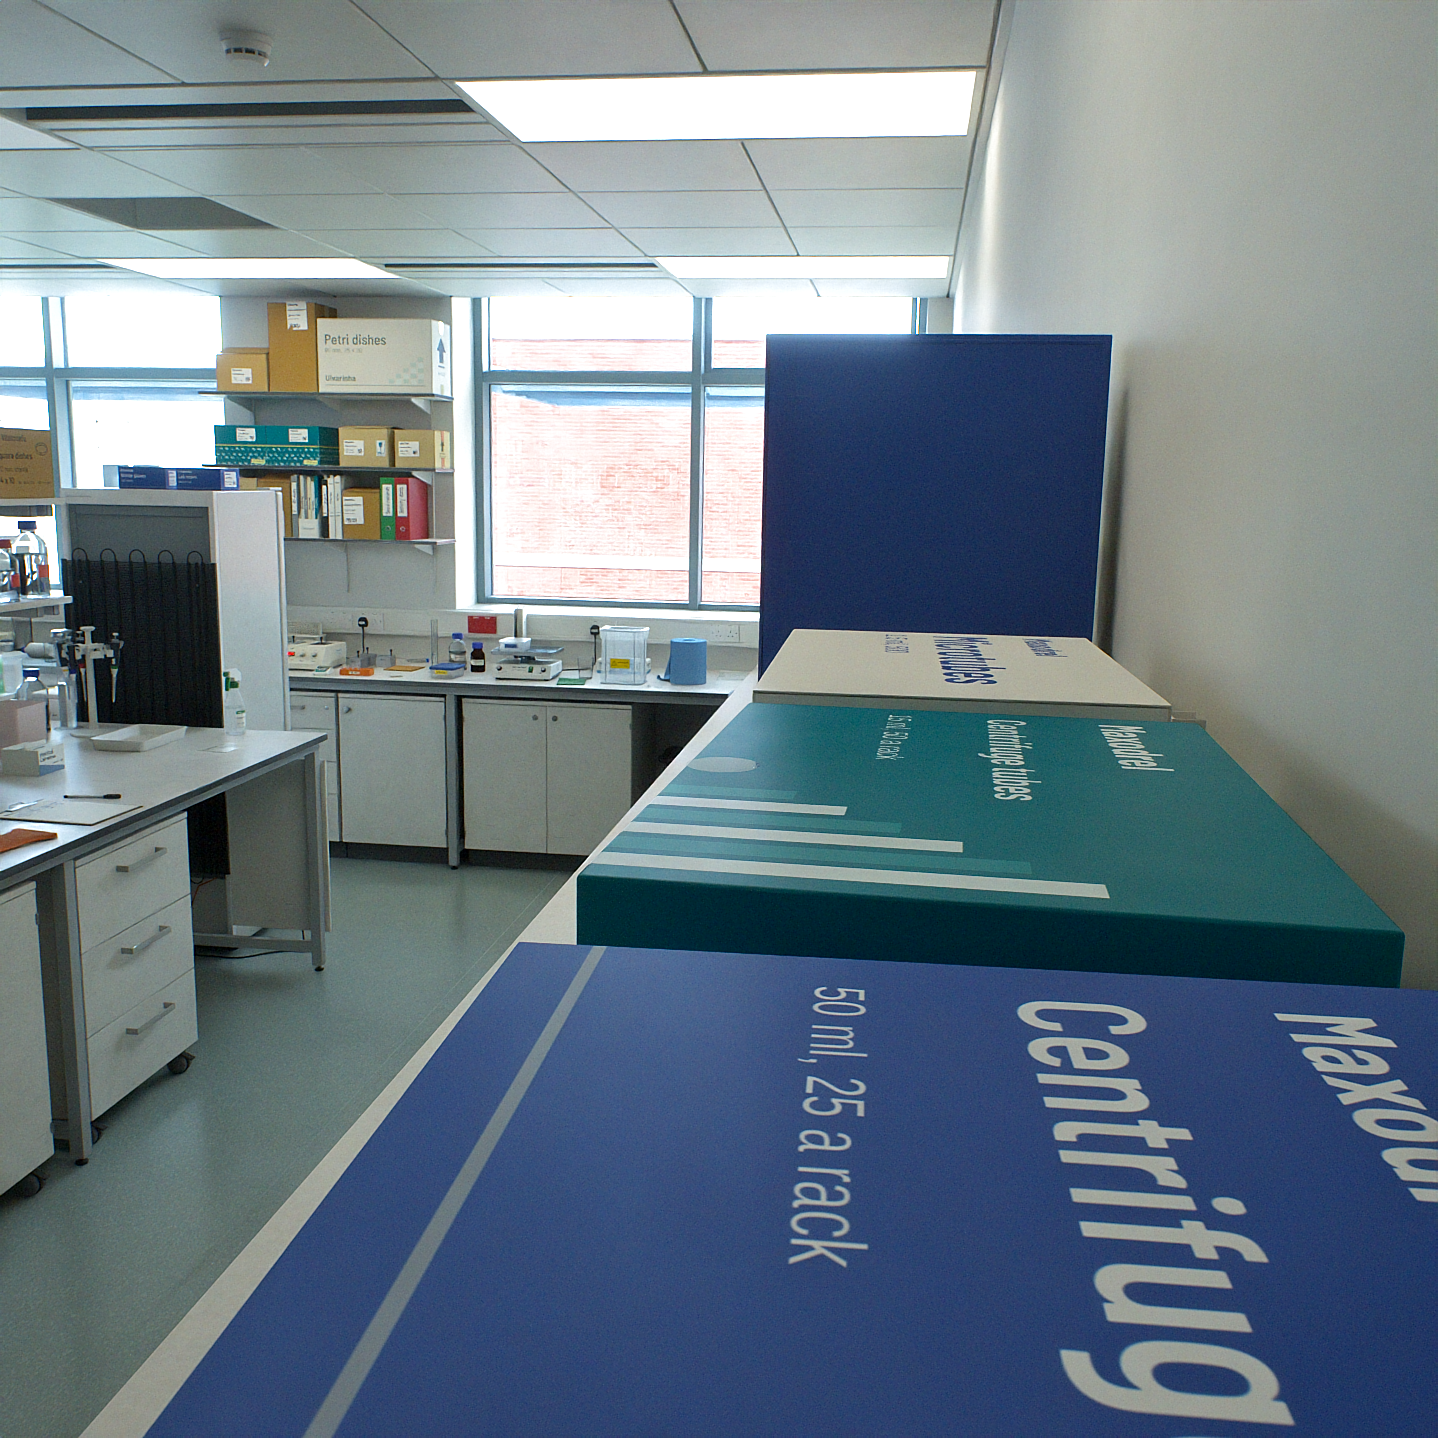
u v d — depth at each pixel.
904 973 0.255
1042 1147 0.189
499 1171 0.180
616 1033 0.225
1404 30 0.425
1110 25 1.136
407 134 3.522
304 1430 0.130
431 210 4.519
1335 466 0.476
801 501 0.984
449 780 6.358
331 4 2.560
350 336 6.499
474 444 7.133
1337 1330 0.149
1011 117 2.469
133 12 2.623
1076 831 0.363
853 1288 0.155
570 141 3.562
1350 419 0.462
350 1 2.558
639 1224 0.167
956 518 0.971
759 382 6.898
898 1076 0.211
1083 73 1.324
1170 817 0.381
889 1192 0.176
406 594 6.984
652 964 0.257
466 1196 0.173
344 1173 0.178
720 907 0.310
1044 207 1.697
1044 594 0.972
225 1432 0.130
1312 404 0.507
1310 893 0.311
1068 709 0.586
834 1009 0.237
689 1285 0.155
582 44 2.765
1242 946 0.291
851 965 0.259
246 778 4.431
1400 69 0.427
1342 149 0.484
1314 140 0.520
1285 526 0.537
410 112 3.331
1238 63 0.654
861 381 0.964
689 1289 0.154
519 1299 0.152
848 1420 0.133
